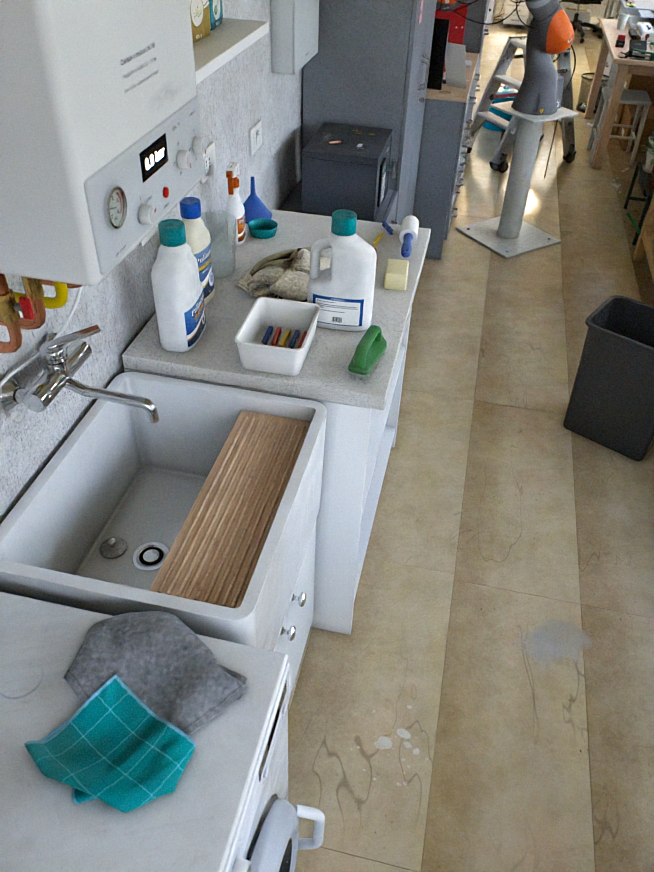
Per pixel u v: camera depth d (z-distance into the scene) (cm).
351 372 160.1
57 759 98.0
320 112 289.0
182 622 114.8
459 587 230.1
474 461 276.4
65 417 148.2
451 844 171.6
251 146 234.6
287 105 270.8
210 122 198.7
